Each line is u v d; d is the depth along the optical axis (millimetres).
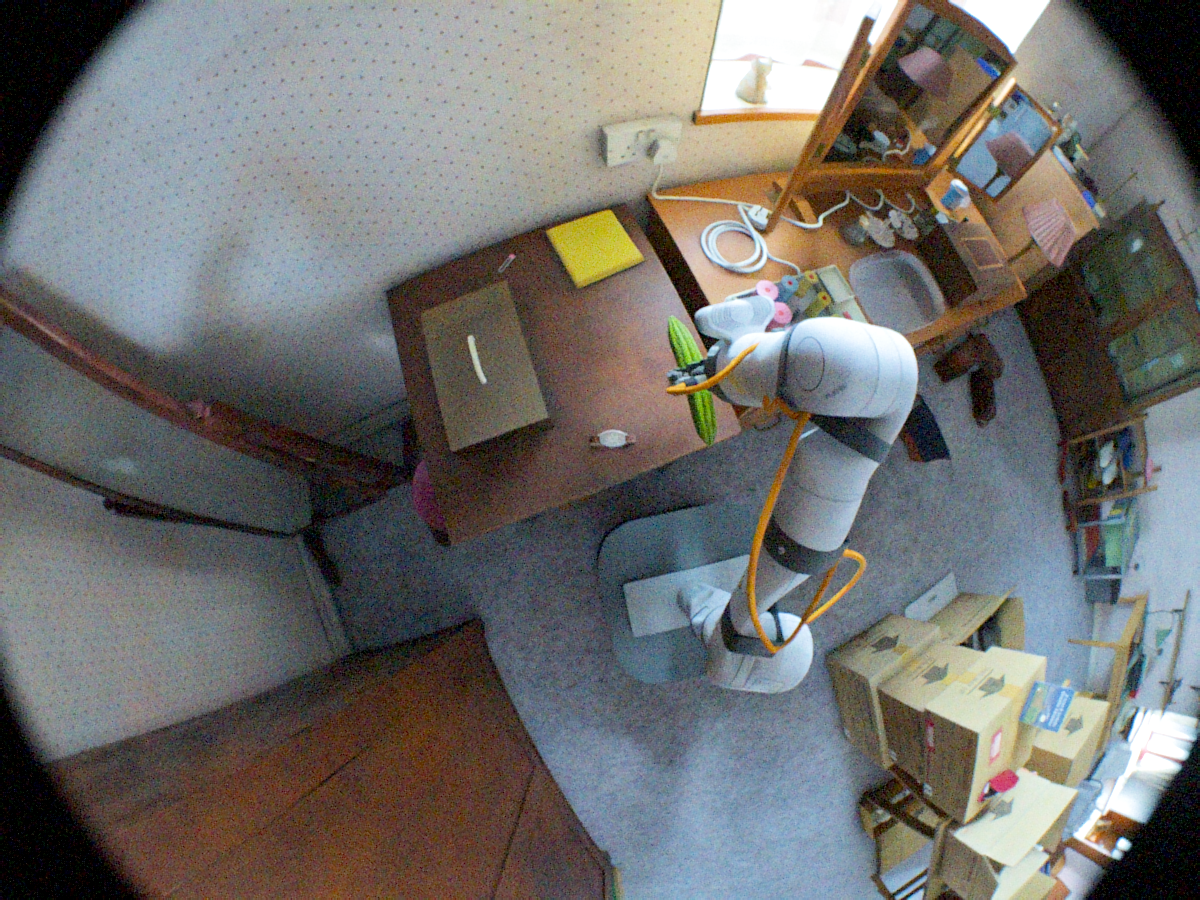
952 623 1201
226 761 251
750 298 424
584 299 805
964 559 1417
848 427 287
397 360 1145
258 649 868
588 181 772
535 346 789
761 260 805
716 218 831
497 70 433
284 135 346
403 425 1442
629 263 807
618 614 1115
